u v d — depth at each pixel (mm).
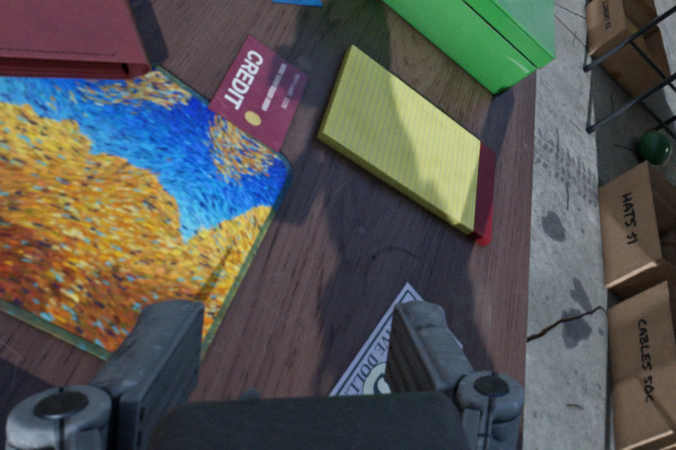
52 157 338
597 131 2927
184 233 373
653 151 3081
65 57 349
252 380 362
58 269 314
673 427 1763
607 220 2468
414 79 637
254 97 464
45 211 323
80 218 334
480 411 137
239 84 460
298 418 69
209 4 480
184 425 65
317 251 441
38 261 310
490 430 136
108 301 324
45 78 357
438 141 599
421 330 165
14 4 342
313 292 422
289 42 525
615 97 3339
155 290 344
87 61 373
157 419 137
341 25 590
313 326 409
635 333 2052
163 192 376
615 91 3386
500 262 593
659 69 3431
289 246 426
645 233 2290
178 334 147
